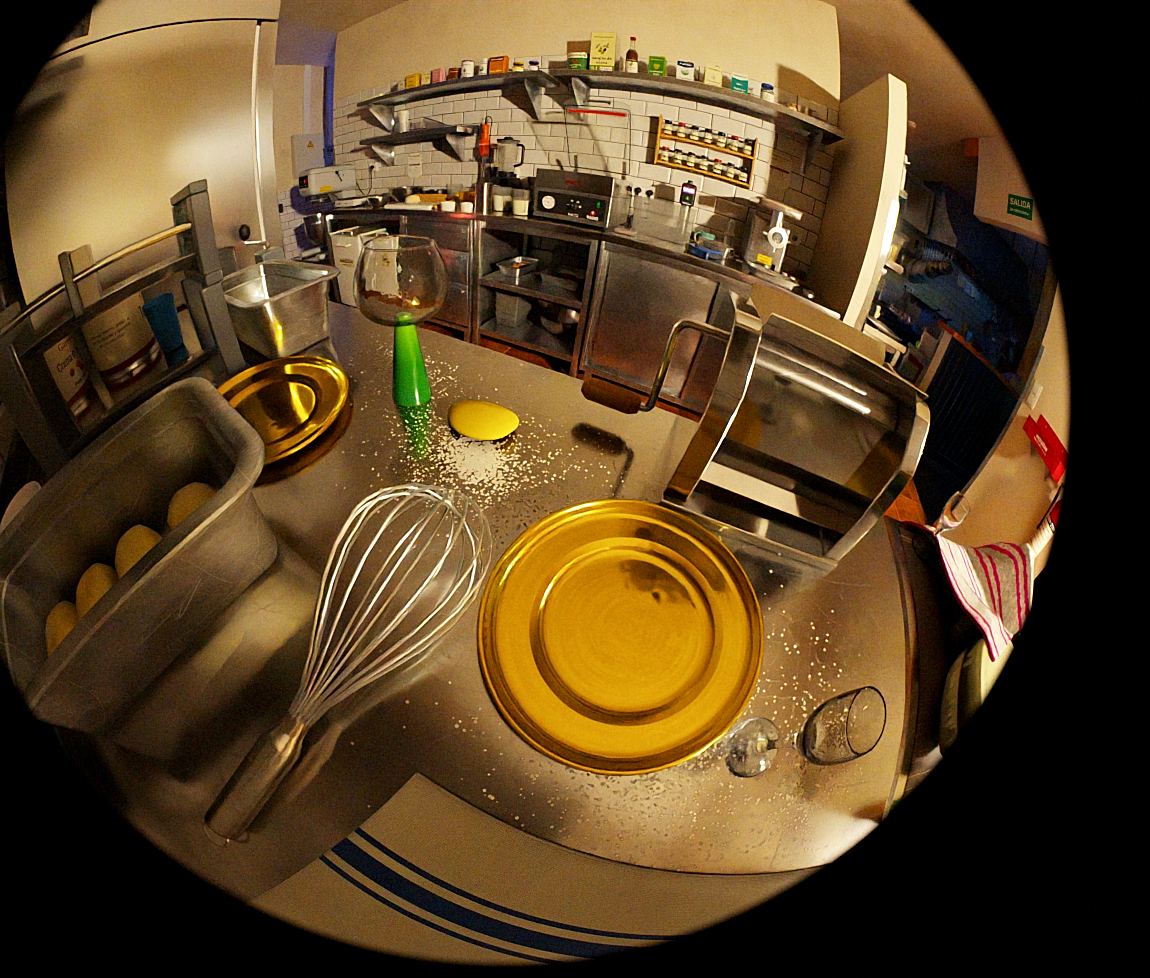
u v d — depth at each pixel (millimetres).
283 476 265
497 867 55
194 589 129
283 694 126
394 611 188
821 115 887
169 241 526
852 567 187
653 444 327
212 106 437
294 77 2453
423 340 474
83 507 117
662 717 127
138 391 321
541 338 2037
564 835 74
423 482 277
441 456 302
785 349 189
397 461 294
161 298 414
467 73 1619
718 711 121
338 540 174
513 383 400
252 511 169
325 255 2678
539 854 62
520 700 141
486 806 91
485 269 2041
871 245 757
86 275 152
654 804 83
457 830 75
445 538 237
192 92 363
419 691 147
